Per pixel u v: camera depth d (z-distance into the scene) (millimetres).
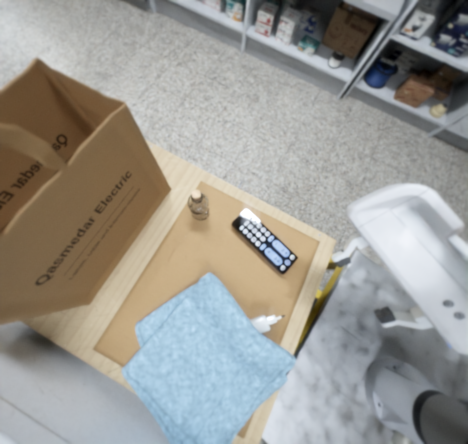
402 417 328
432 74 1467
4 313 204
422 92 1366
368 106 1596
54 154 171
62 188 194
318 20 1469
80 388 303
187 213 408
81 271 287
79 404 279
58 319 339
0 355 285
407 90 1391
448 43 1136
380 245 216
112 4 1701
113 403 309
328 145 1461
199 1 1558
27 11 1606
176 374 303
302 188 1346
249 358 294
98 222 267
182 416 294
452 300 197
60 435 232
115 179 256
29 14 1598
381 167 1442
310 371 394
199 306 323
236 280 379
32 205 176
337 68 1465
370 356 409
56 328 336
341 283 447
